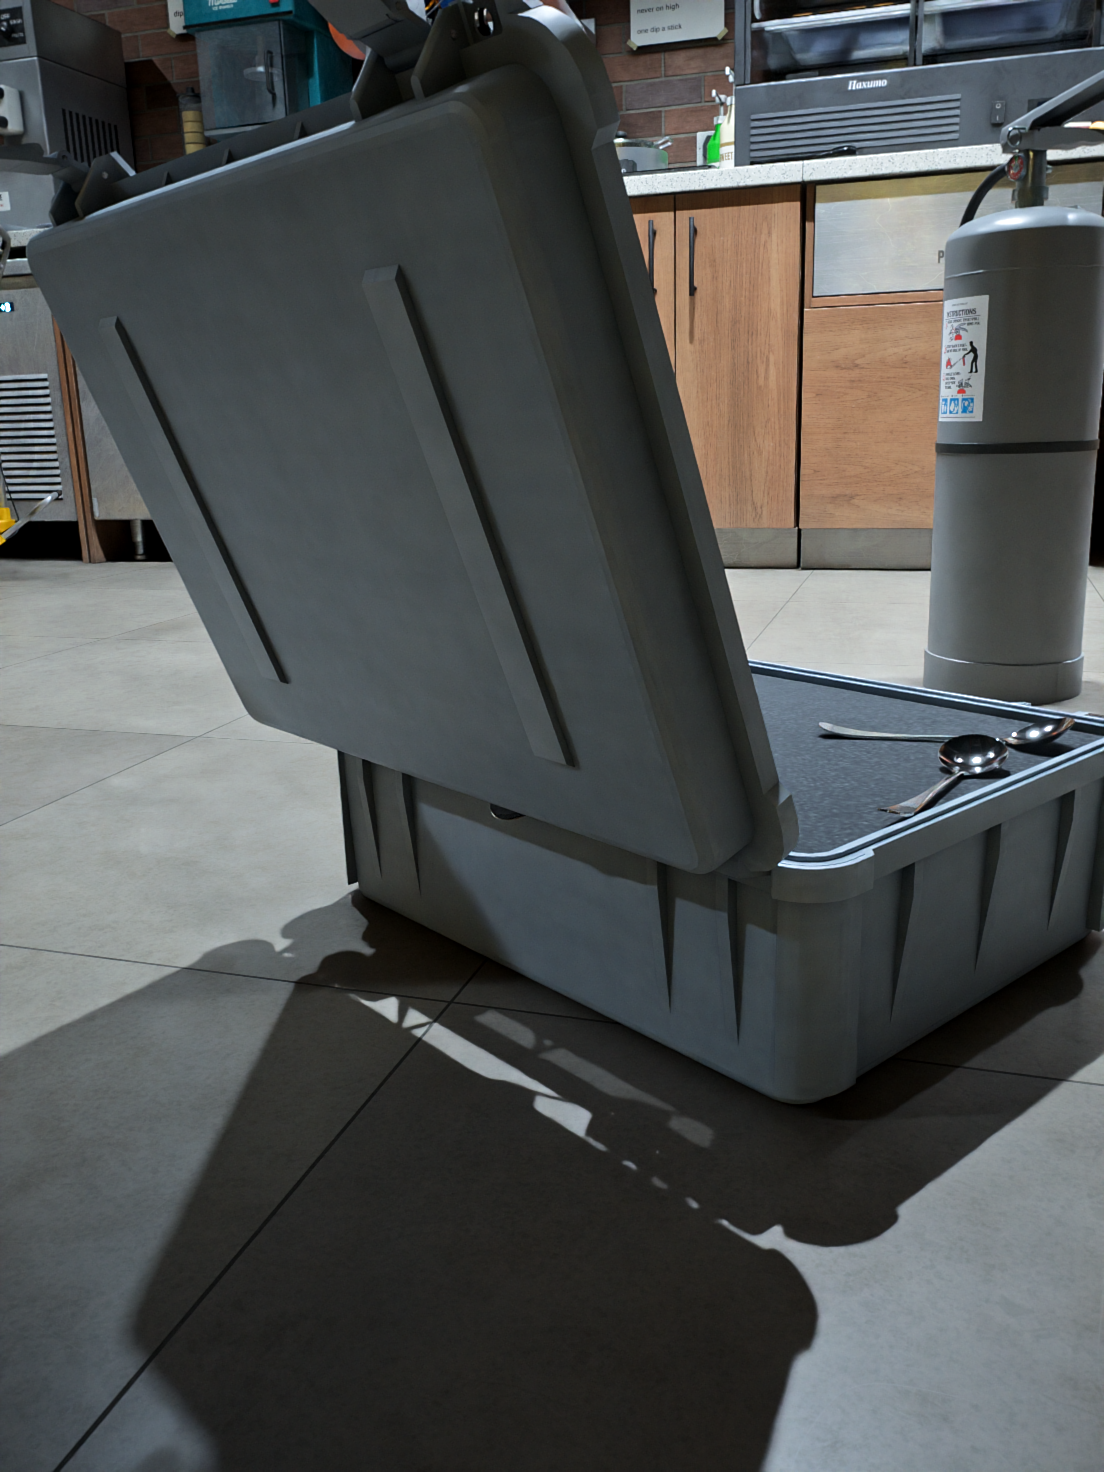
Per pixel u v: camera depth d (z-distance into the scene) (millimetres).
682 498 532
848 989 694
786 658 1962
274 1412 512
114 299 736
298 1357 541
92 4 3910
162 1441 499
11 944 978
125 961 941
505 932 892
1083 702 1629
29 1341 555
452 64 485
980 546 1602
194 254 642
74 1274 598
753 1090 739
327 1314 566
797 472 2916
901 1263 588
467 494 574
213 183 598
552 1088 748
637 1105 727
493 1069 771
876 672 1843
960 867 768
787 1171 661
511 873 870
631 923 782
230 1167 679
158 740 1582
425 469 596
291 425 666
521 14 455
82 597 2876
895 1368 525
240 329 650
